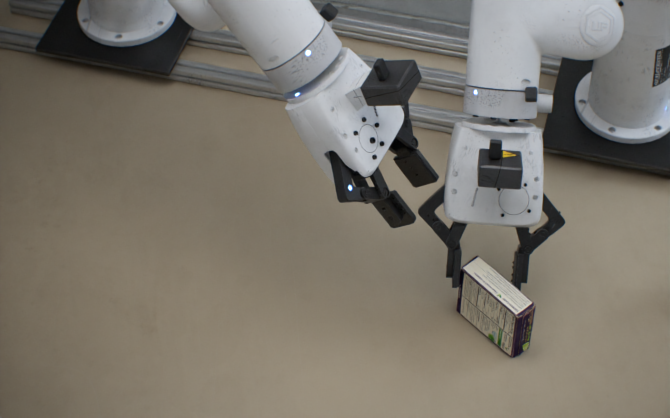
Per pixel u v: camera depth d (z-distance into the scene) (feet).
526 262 4.858
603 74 5.369
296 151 5.561
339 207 5.374
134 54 5.794
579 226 5.317
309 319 5.032
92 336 4.978
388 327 5.011
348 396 4.821
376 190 4.542
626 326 5.015
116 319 5.028
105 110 5.706
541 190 4.778
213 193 5.417
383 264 5.195
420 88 5.793
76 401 4.801
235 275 5.160
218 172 5.488
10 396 4.811
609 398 4.816
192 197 5.404
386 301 5.085
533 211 4.785
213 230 5.298
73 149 5.565
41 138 5.604
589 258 5.216
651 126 5.492
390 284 5.135
